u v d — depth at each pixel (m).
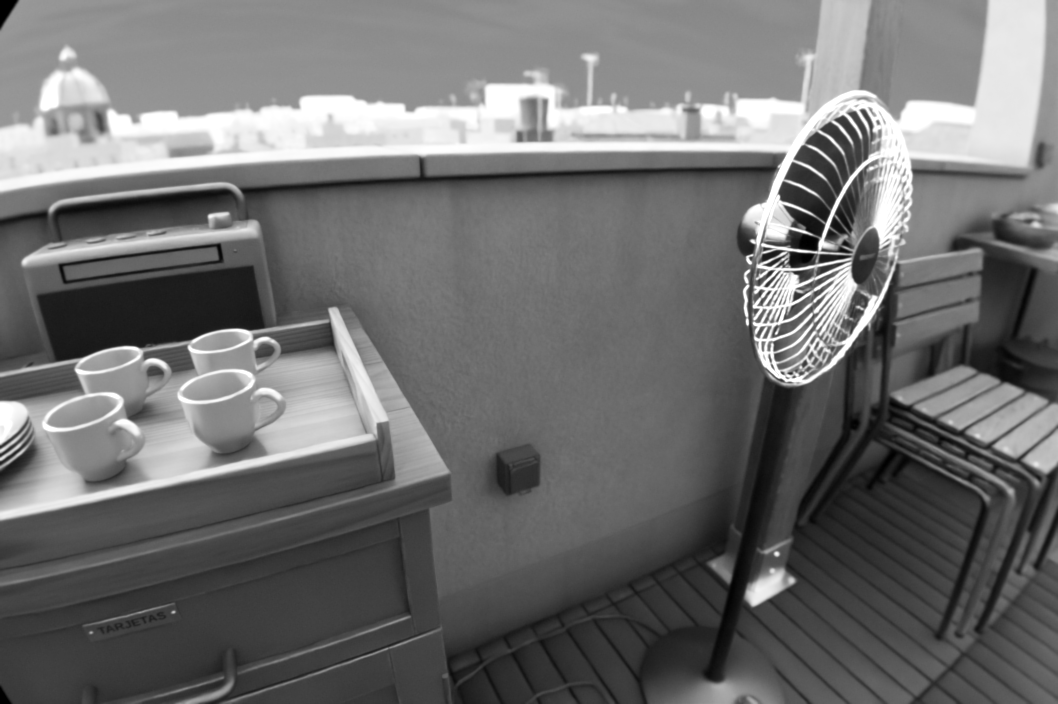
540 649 1.265
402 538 0.461
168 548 0.353
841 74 0.949
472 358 0.988
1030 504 1.020
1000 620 1.275
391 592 0.487
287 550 0.413
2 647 0.329
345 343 0.549
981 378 1.385
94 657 0.372
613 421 1.220
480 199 0.886
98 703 0.385
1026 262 1.480
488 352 0.999
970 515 1.676
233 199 0.717
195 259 0.603
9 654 0.334
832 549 1.563
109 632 0.371
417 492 0.434
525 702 1.133
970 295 1.383
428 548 0.479
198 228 0.635
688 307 1.200
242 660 0.438
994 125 1.874
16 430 0.398
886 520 1.678
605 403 1.187
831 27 0.943
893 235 0.849
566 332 1.067
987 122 1.895
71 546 0.333
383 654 0.500
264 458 0.385
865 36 0.891
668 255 1.118
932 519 1.674
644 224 1.061
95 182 0.609
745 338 1.331
